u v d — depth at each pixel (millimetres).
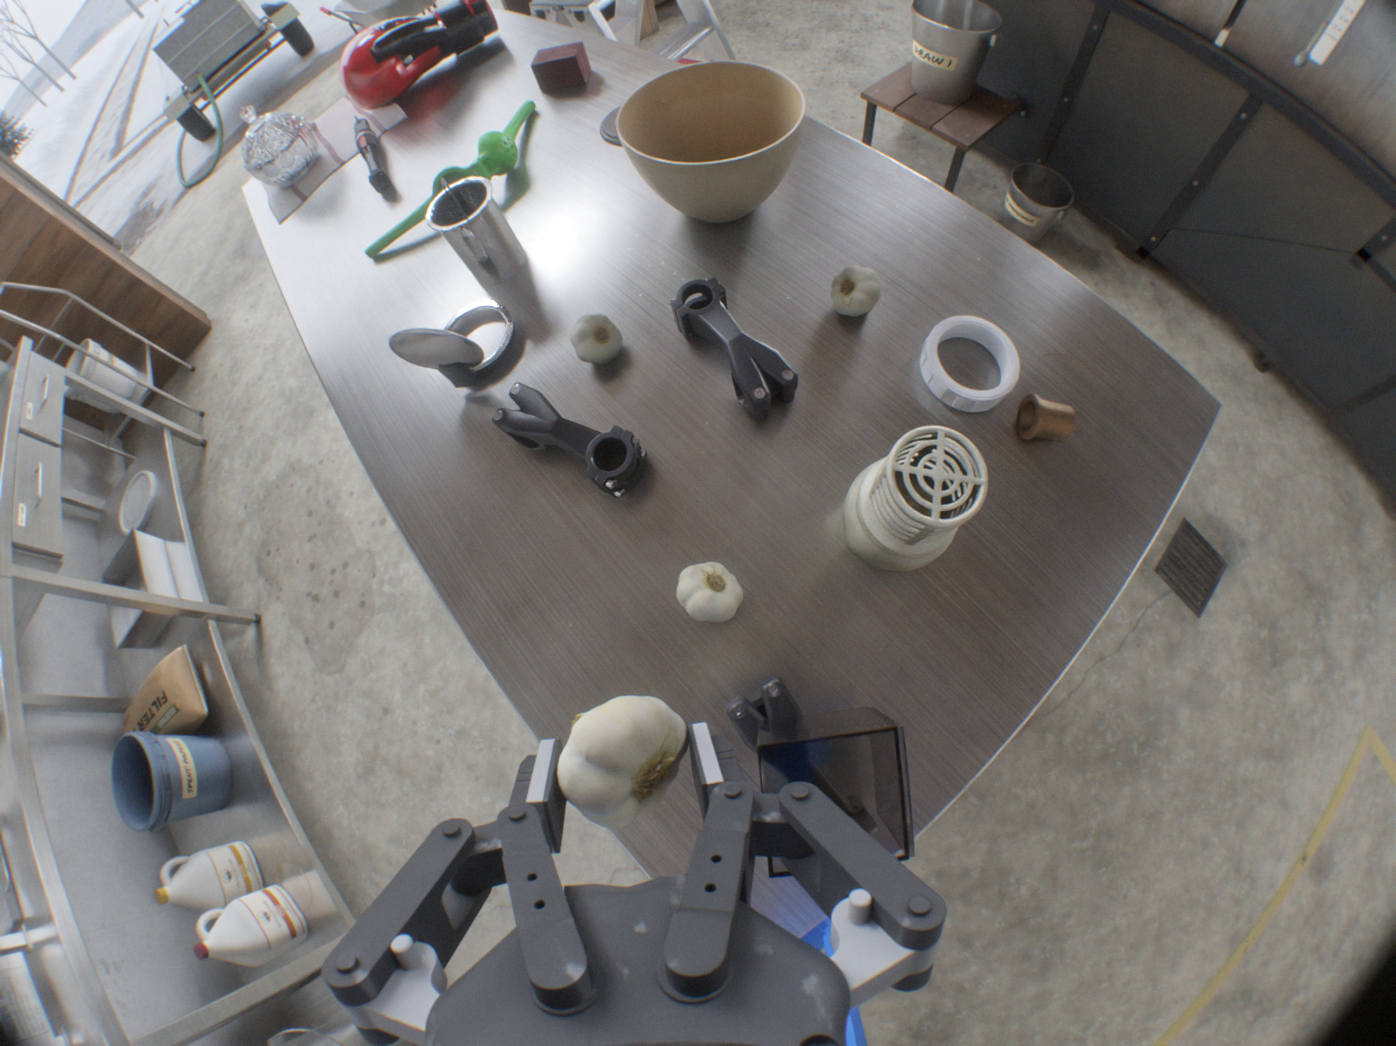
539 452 470
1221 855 735
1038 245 1390
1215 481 1050
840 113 1726
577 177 592
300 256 669
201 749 1016
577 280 531
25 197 1058
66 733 944
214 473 1723
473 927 1038
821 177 524
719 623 392
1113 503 357
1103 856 833
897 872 93
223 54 2634
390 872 1117
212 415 1842
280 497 1600
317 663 1363
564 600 420
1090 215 1331
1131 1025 633
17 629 786
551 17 1043
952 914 874
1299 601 879
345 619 1394
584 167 596
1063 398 395
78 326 1519
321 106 2711
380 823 1170
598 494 445
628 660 394
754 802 132
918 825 313
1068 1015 697
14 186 1000
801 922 303
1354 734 700
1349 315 741
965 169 1538
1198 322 1199
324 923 892
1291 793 722
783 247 498
